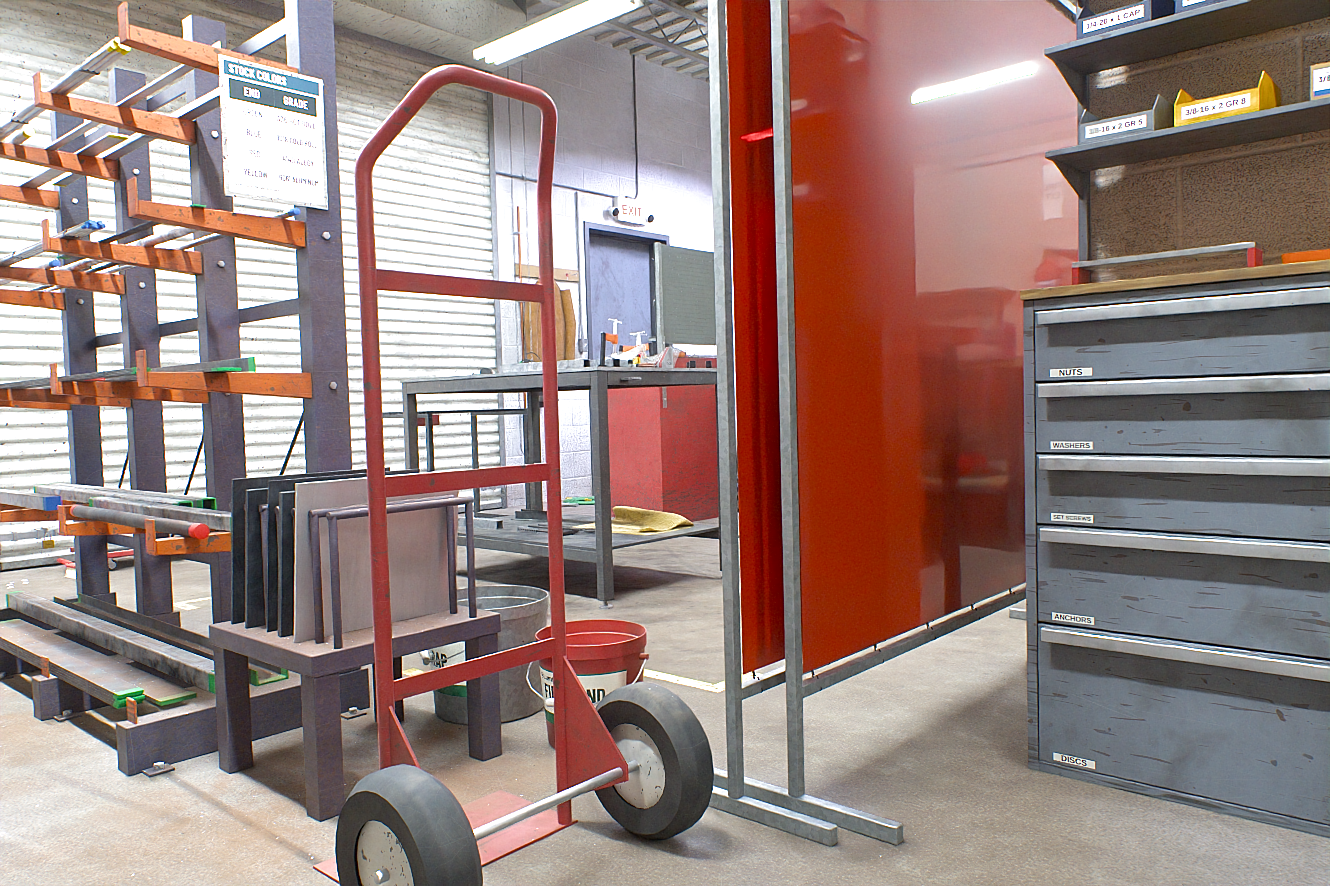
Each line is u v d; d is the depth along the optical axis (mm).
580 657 1956
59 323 4820
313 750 1701
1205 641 1635
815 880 1445
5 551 4648
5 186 3206
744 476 1697
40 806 1805
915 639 1995
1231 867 1449
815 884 1433
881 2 1884
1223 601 1613
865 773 1851
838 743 2016
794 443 1654
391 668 1390
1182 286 1630
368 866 1269
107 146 2797
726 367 1640
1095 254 2051
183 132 2555
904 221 1963
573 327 7291
